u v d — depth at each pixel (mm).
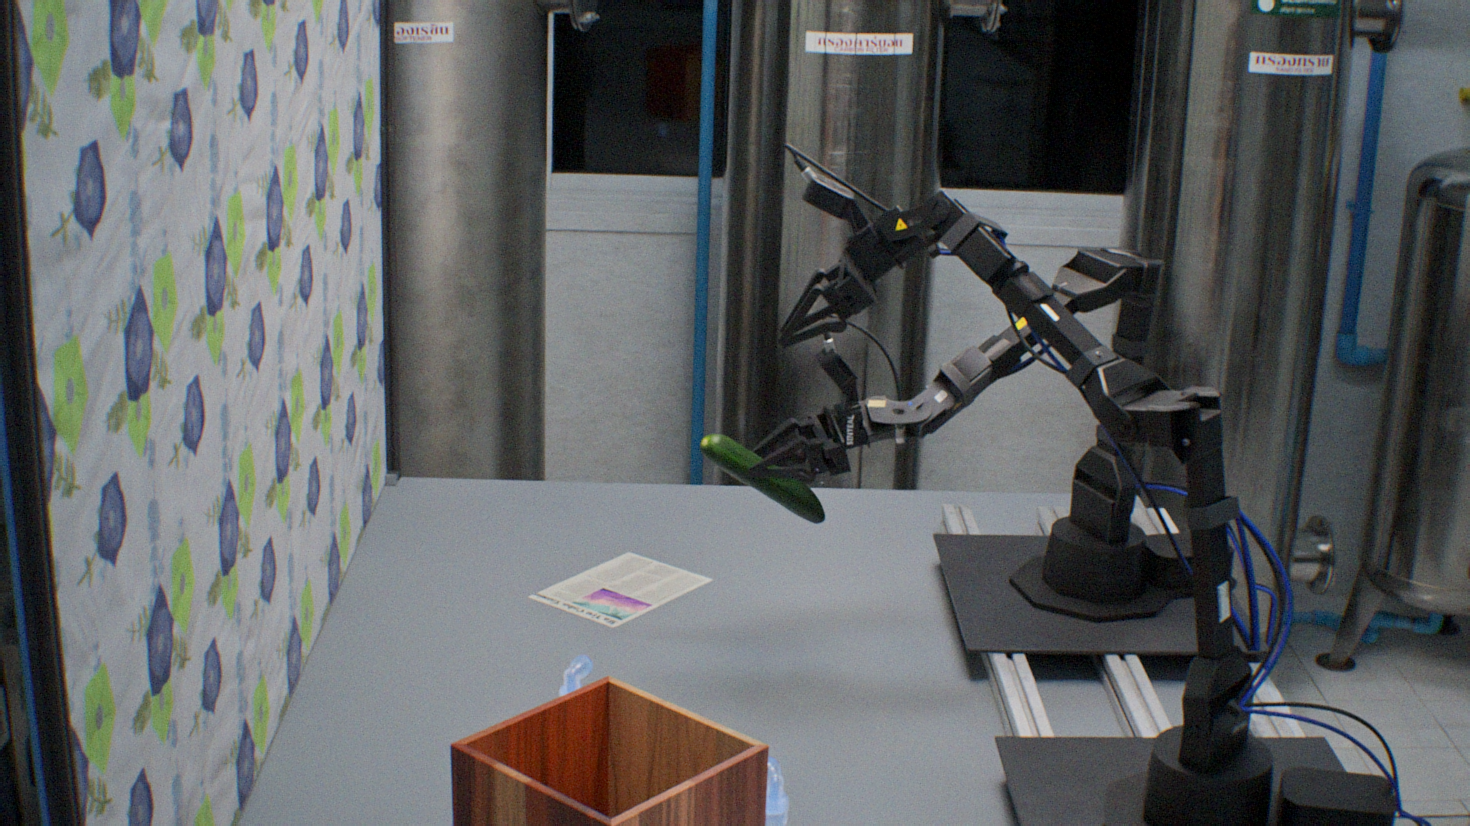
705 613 2491
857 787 2061
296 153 2164
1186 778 1842
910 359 3357
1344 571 4206
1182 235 3284
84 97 1373
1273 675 3576
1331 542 3587
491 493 2883
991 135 3909
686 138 3939
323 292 2361
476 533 2727
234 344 1892
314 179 2276
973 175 3935
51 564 1275
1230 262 3261
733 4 3234
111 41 1433
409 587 2533
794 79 3155
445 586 2542
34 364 1231
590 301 3990
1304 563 3604
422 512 2797
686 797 1609
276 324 2090
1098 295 2297
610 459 4099
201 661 1780
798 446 2236
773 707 2239
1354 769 3442
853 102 3151
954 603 2434
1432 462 3607
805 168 1954
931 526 2817
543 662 2332
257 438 2009
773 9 3142
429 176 3181
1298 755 2054
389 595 2505
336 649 2340
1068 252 3971
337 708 2189
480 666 2314
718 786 1640
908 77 3172
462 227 3232
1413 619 3877
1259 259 3255
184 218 1680
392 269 2814
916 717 2226
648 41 3875
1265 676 1844
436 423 3319
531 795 1601
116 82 1452
